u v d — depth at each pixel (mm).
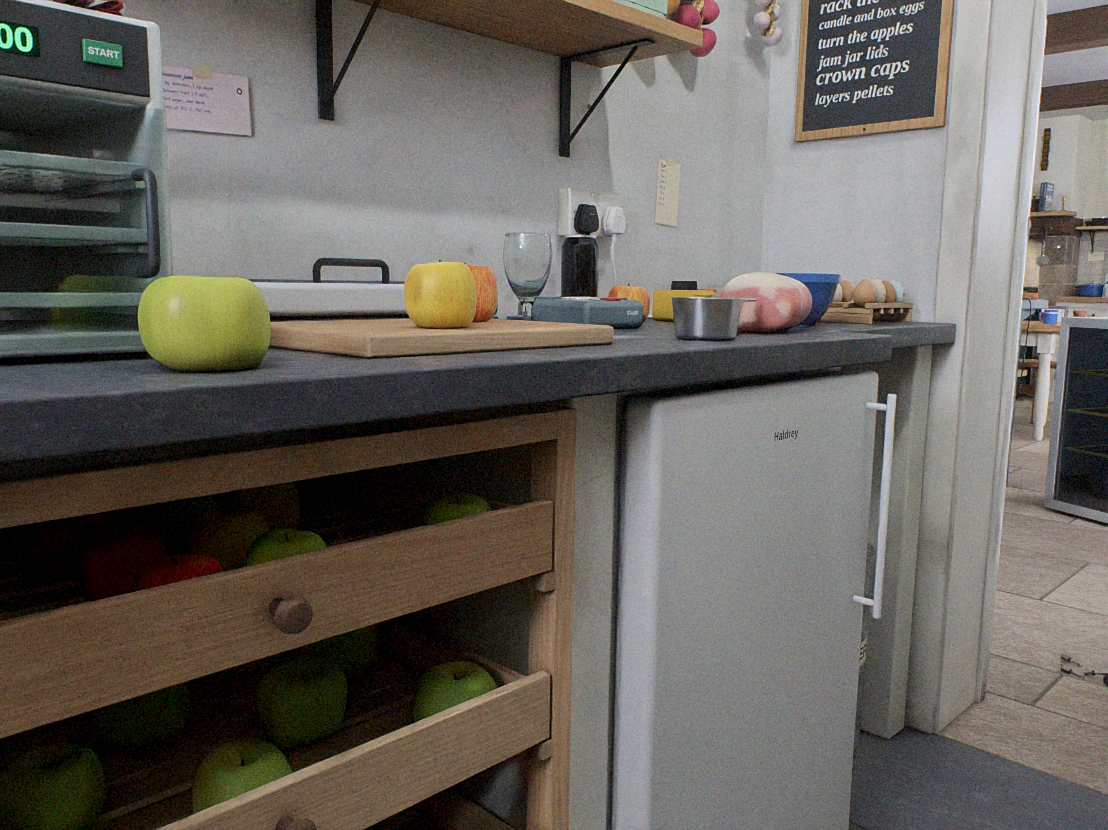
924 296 1920
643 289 1546
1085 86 6469
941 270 1871
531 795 1017
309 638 749
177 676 671
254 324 690
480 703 900
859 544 1384
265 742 826
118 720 912
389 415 721
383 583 797
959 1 1799
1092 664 2364
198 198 1197
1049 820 1667
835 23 1982
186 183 1184
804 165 2086
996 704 2128
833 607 1344
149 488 641
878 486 1912
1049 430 6280
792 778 1310
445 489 1054
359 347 822
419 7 1344
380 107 1379
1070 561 3257
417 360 811
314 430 1275
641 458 1008
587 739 1044
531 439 910
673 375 984
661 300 1728
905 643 1953
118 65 740
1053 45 4901
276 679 939
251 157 1244
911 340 1705
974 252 1838
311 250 1321
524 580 970
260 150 1252
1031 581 3028
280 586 724
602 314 1372
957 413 1878
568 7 1333
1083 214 8055
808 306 1396
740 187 2089
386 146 1394
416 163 1439
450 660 1074
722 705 1149
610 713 1089
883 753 1897
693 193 1963
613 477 1026
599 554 1022
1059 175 7818
